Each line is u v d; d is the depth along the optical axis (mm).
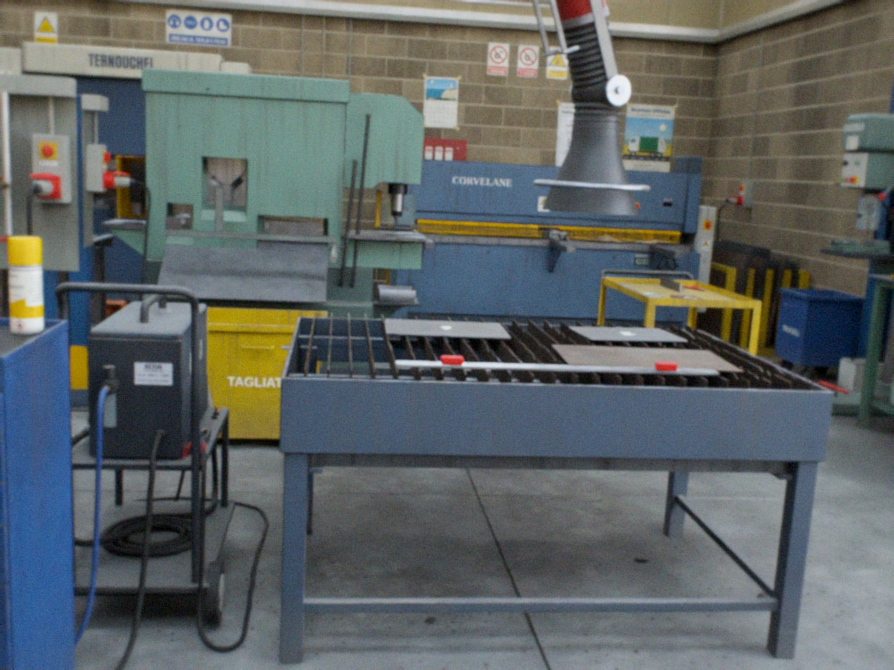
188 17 8974
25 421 1851
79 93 7974
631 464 2610
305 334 3400
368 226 9518
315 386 2432
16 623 1832
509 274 7321
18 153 3758
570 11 2900
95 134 4808
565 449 2538
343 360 3433
